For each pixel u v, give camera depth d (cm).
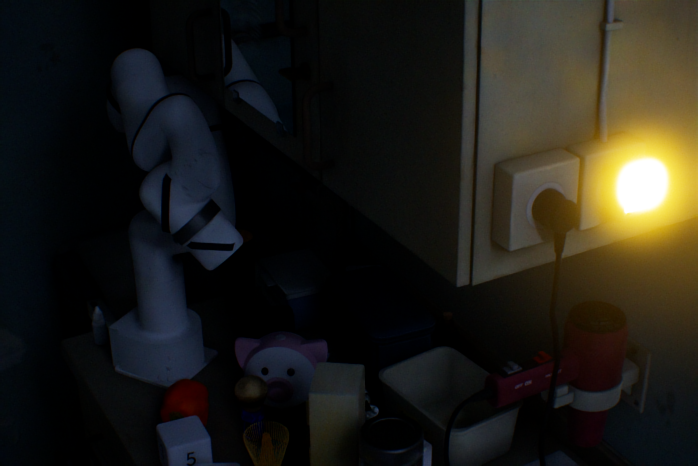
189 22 161.2
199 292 267.2
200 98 183.4
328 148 138.5
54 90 243.5
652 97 122.1
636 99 121.0
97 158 254.7
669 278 146.3
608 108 119.5
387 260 215.8
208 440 166.0
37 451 276.5
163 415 175.9
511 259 121.1
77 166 253.0
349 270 209.9
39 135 245.8
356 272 198.7
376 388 185.7
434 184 118.4
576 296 165.5
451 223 117.2
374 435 141.8
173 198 162.1
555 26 111.8
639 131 123.1
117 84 172.8
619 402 161.7
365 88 126.8
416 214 123.2
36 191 250.5
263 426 175.6
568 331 147.9
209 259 166.2
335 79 132.8
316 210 236.7
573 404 150.5
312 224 239.6
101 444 200.7
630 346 155.4
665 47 120.2
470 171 113.9
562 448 173.2
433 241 121.3
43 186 250.9
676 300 146.0
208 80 166.3
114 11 243.1
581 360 147.1
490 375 143.6
